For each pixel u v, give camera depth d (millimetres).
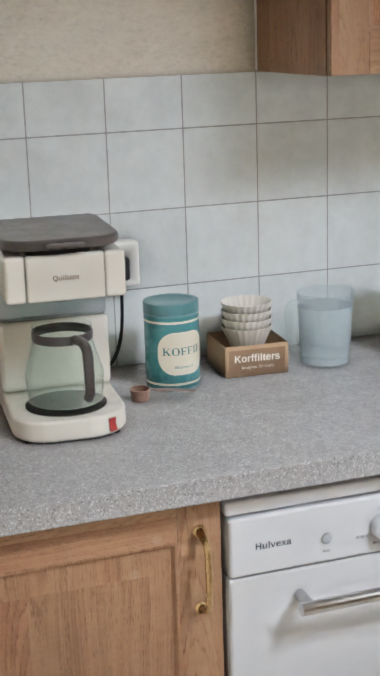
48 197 2191
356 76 2335
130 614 1801
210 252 2323
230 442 1886
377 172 2400
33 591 1741
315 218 2379
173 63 2215
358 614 1924
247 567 1829
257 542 1824
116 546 1765
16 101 2131
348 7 1948
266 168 2319
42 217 2032
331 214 2389
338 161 2366
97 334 2049
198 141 2260
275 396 2107
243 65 2261
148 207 2259
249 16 2242
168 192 2265
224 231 2322
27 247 1815
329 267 2416
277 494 1829
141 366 2317
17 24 2106
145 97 2206
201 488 1743
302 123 2321
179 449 1862
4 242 1830
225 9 2223
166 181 2259
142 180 2243
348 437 1891
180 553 1803
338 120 2345
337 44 1957
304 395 2107
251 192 2321
